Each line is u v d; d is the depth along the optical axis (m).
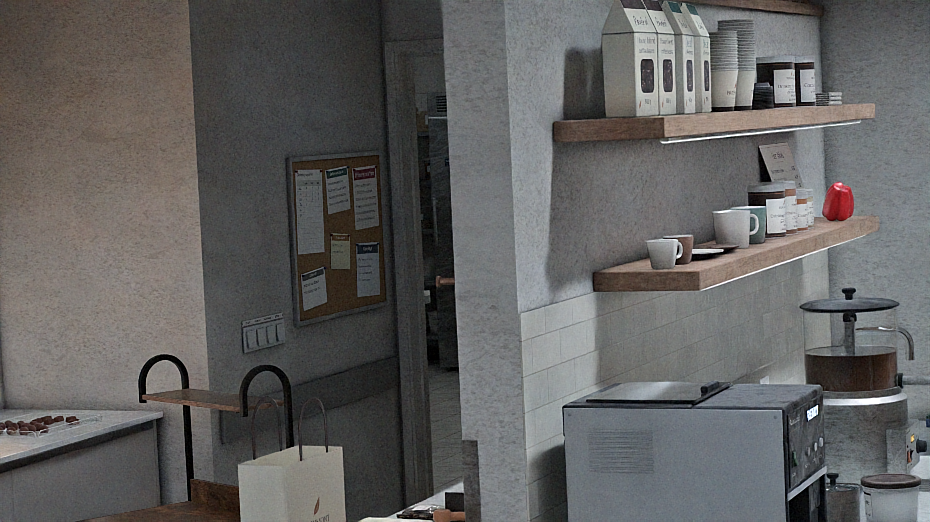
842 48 6.052
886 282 6.057
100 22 6.970
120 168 6.985
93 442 6.700
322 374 7.687
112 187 7.002
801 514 3.910
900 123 6.006
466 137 3.845
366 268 8.020
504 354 3.850
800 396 3.834
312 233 7.609
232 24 7.110
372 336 8.085
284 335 7.385
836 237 5.227
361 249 7.982
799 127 5.021
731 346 5.131
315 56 7.678
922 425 5.941
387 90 8.205
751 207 4.863
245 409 6.047
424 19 8.137
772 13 5.570
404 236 8.240
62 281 7.104
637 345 4.456
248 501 4.159
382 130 8.200
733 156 5.193
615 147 4.358
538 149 3.944
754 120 4.524
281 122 7.425
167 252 6.942
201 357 6.925
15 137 7.130
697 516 3.775
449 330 15.243
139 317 7.002
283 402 6.159
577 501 3.860
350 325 7.909
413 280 8.294
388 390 8.211
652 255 4.191
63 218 7.083
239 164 7.139
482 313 3.860
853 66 6.044
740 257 4.414
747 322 5.270
